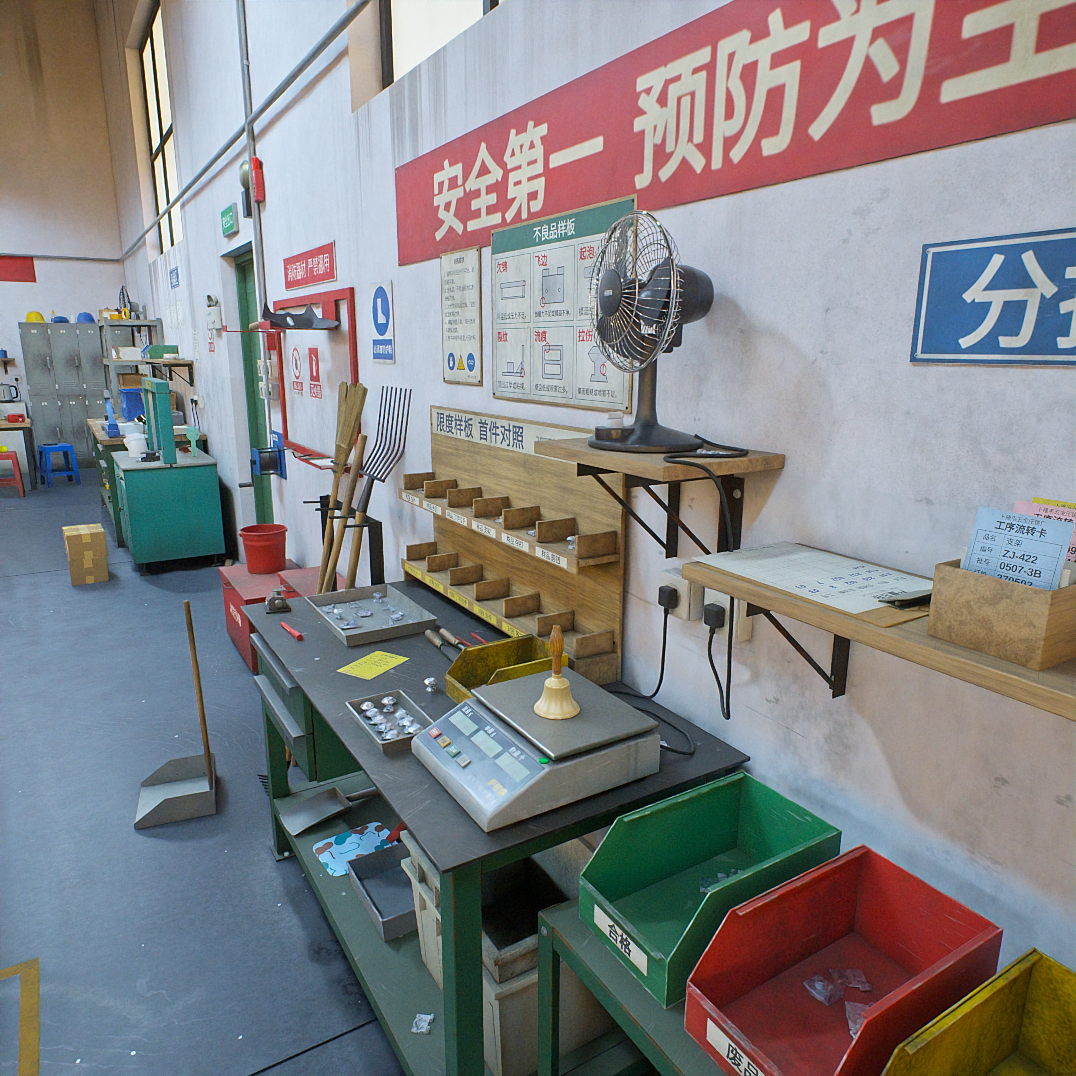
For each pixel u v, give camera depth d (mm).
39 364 9586
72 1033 1814
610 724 1360
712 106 1373
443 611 2263
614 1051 1542
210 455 6311
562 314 1840
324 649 1978
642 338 1383
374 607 2292
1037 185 954
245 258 4858
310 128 3233
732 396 1422
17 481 8162
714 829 1314
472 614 2238
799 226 1254
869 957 1112
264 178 3926
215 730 3243
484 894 1826
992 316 1014
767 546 1285
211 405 5993
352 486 2694
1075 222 925
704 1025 960
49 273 9832
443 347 2405
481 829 1243
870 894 1126
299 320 3319
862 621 950
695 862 1306
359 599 2360
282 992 1931
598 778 1313
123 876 2350
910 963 1083
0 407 9470
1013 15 950
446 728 1442
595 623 1836
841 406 1229
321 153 3155
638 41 1517
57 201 9725
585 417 1821
